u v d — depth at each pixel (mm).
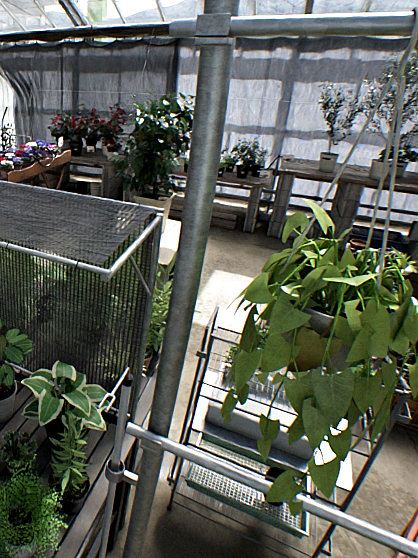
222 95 562
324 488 534
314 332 493
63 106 6481
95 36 5852
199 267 674
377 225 4613
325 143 4600
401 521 1580
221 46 536
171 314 726
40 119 6801
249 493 1649
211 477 1860
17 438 1256
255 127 4996
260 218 4947
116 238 898
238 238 4420
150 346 1626
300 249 575
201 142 595
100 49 5767
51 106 6614
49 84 6502
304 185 4885
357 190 3790
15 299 1502
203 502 1747
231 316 3085
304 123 4647
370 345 453
